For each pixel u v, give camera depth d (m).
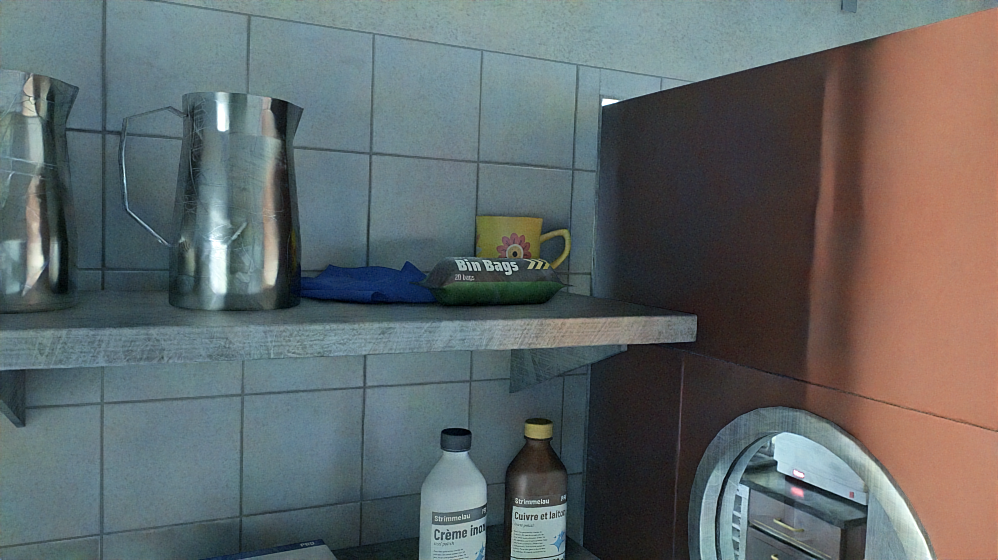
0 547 0.834
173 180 0.883
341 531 1.002
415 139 1.009
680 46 1.191
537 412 1.121
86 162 0.842
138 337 0.585
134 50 0.855
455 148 1.035
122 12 0.848
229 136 0.698
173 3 0.871
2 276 0.618
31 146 0.635
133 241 0.869
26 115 0.633
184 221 0.703
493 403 1.088
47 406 0.844
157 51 0.866
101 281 0.859
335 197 0.967
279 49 0.924
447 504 0.815
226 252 0.694
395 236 1.006
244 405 0.936
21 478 0.836
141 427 0.886
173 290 0.714
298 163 0.944
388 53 0.984
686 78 1.201
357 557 0.971
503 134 1.065
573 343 0.760
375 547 1.003
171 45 0.872
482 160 1.054
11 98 0.623
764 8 1.261
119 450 0.878
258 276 0.707
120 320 0.615
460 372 1.061
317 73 0.946
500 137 1.063
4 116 0.621
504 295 0.831
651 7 1.162
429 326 0.690
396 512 1.034
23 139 0.630
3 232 0.617
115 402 0.874
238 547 0.945
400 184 1.004
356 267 0.986
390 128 0.992
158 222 0.879
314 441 0.977
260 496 0.952
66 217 0.667
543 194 1.100
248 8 0.907
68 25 0.826
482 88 1.046
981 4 1.508
